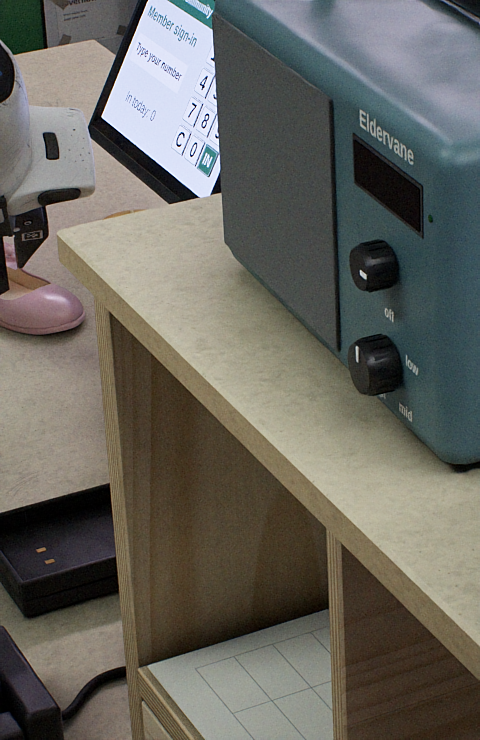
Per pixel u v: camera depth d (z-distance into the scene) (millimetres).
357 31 892
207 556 1158
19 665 1274
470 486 833
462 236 790
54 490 1550
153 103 1807
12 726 1235
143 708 1173
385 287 834
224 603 1175
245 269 1016
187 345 949
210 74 1737
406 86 833
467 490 830
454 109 809
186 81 1769
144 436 1111
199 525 1148
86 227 1067
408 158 800
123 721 1305
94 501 1498
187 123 1751
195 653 1165
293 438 872
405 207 811
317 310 915
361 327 878
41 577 1398
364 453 859
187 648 1177
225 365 931
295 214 915
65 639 1385
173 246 1042
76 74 2320
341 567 887
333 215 877
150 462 1119
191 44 1776
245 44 927
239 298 988
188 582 1159
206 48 1754
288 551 1180
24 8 2432
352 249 835
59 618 1406
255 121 935
